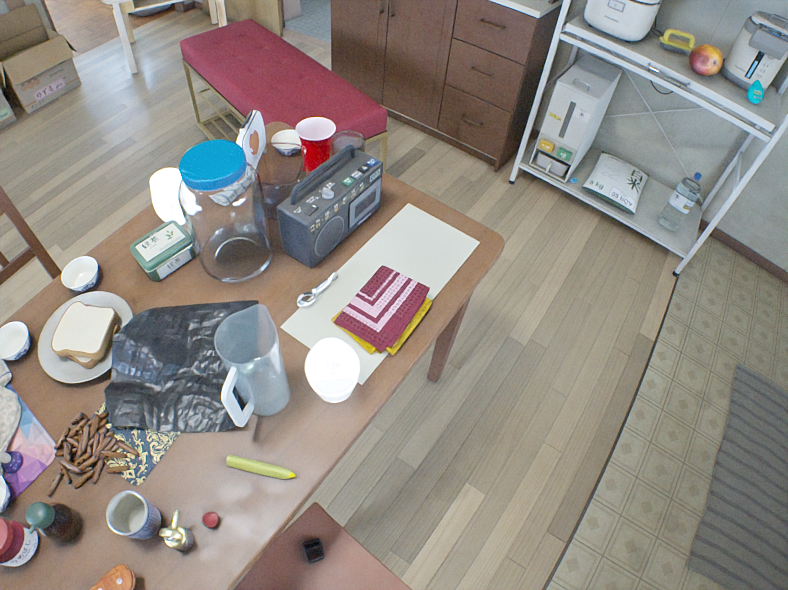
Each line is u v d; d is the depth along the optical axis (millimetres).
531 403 1630
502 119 2080
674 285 2005
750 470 1503
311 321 936
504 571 1300
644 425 1603
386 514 1382
